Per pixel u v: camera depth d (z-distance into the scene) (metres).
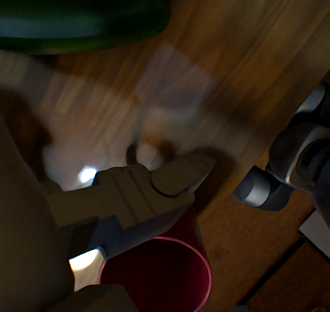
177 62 0.193
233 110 0.207
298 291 1.101
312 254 1.147
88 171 0.218
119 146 0.213
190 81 0.198
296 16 0.187
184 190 0.092
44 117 0.202
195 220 0.180
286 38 0.191
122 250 0.081
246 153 0.219
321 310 0.961
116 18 0.147
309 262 1.137
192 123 0.209
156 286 0.183
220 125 0.211
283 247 1.363
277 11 0.185
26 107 0.199
